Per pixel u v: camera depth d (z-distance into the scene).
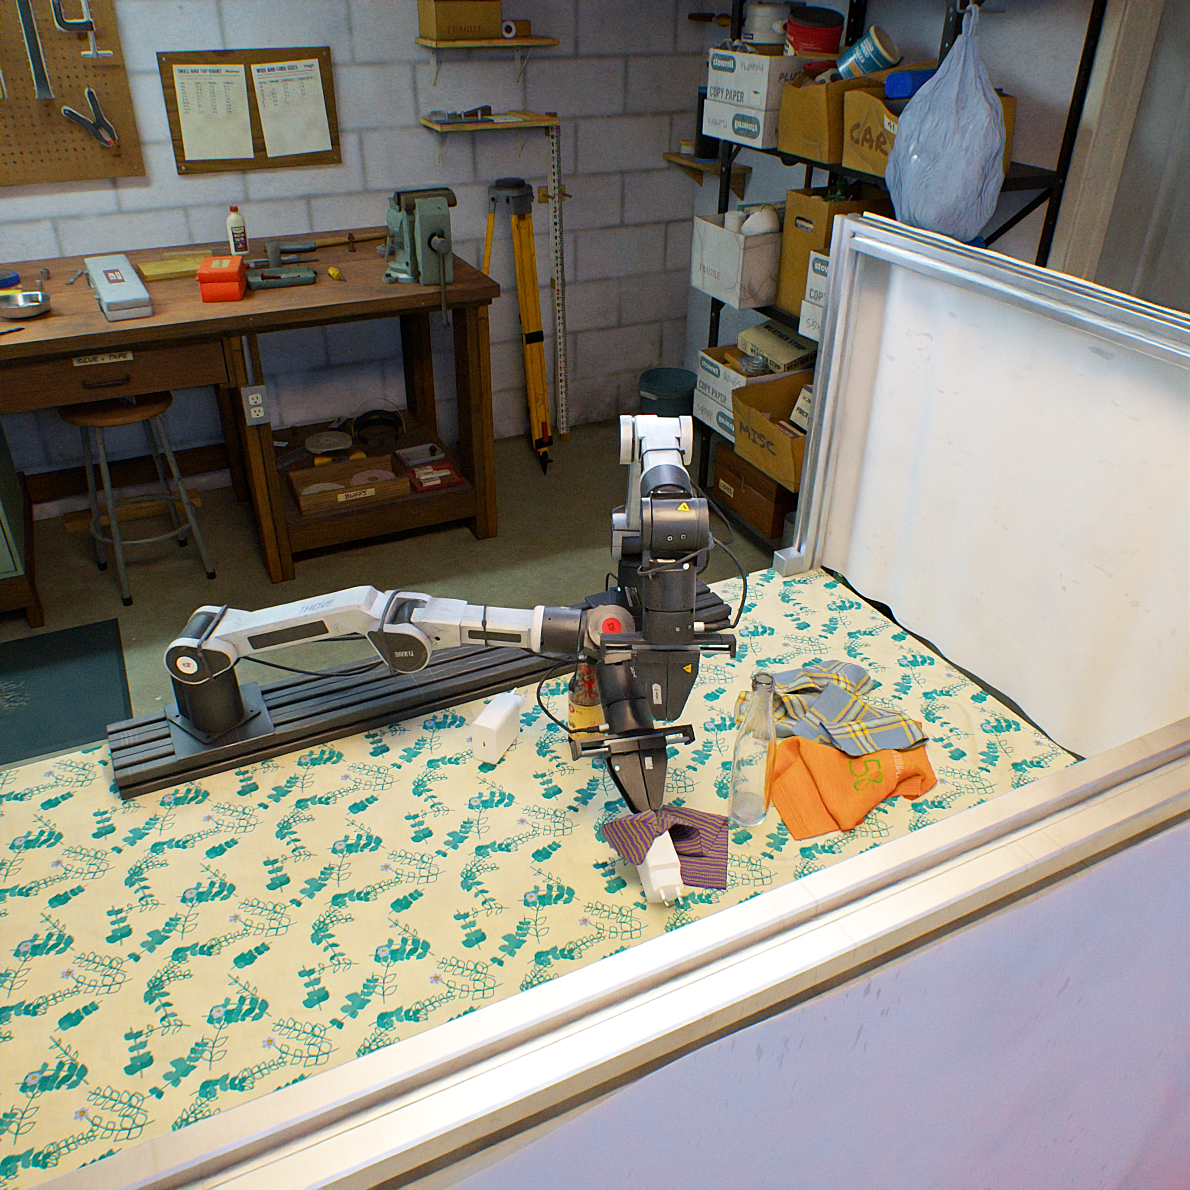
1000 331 1.390
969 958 0.426
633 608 1.624
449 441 4.246
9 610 3.002
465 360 3.266
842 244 1.552
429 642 1.273
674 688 1.153
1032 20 2.575
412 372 3.877
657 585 1.108
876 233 1.482
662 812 1.300
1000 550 1.487
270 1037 1.049
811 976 0.404
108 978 1.106
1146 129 2.468
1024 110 2.660
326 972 1.117
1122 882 0.465
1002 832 0.472
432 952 1.142
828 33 2.777
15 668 2.913
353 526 3.354
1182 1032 0.608
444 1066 0.367
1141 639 1.304
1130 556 1.283
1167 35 2.366
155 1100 0.988
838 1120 0.443
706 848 1.273
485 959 1.135
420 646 1.264
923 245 1.406
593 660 1.290
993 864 0.446
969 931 0.416
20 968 1.114
